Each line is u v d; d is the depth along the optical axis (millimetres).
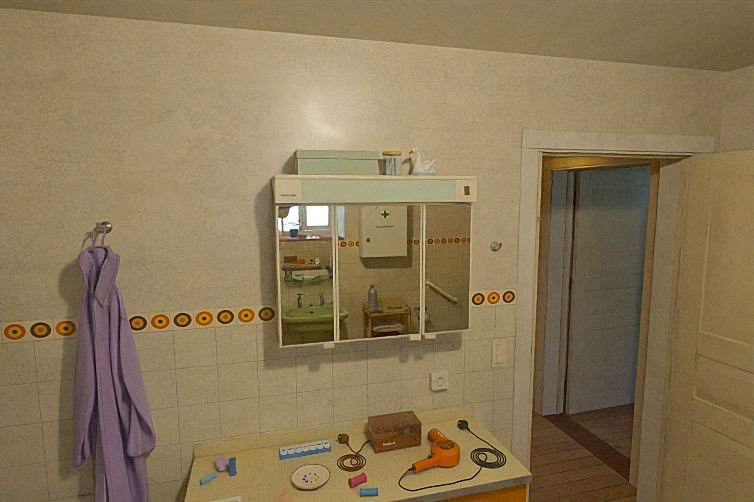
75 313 1579
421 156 1846
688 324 2236
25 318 1540
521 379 2085
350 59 1726
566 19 1541
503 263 2005
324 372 1836
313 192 1548
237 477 1604
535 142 1961
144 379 1657
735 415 2040
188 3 1399
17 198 1494
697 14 1503
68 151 1516
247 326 1733
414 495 1502
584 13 1491
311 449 1736
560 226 3580
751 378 1972
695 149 2195
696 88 2171
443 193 1675
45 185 1510
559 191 3540
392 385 1923
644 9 1461
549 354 3695
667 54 1929
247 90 1642
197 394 1713
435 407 1990
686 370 2256
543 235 3627
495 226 1973
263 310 1741
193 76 1590
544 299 3644
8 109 1459
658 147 2136
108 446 1497
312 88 1701
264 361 1766
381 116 1783
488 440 1838
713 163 2088
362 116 1763
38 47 1460
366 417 1908
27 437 1577
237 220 1685
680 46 1826
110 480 1504
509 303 2027
